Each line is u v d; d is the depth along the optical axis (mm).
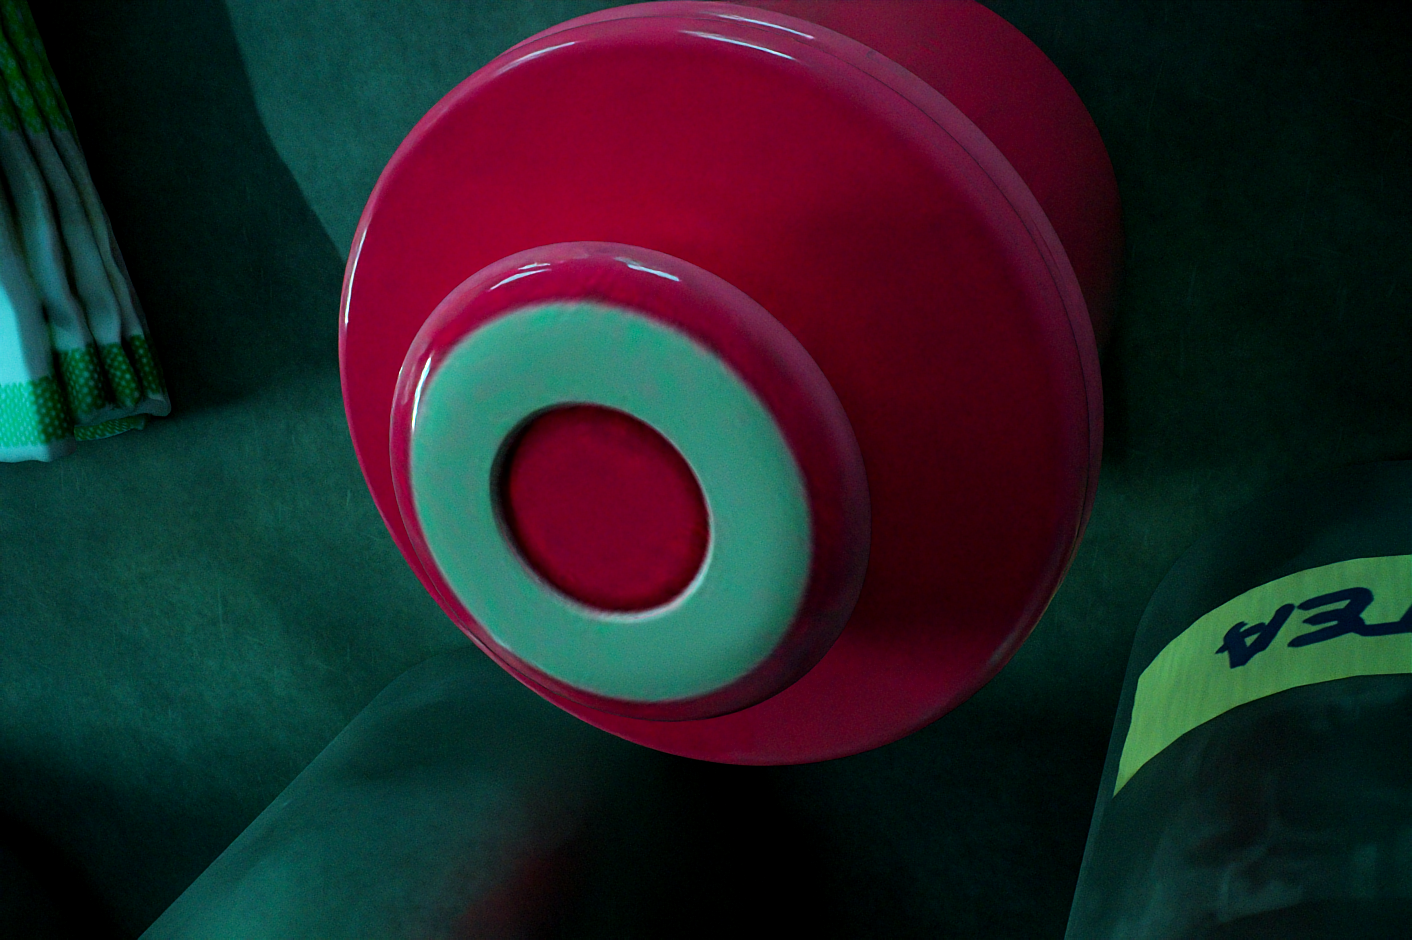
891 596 192
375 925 256
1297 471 261
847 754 208
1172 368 262
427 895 263
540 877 274
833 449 166
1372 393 251
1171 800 199
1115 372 266
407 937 255
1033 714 298
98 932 435
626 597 182
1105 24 244
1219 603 237
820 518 168
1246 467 264
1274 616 221
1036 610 189
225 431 345
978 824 312
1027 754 302
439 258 198
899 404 181
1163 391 264
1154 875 187
